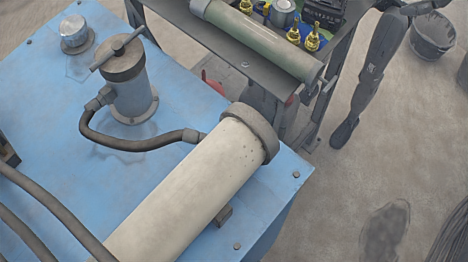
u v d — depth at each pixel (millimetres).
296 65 769
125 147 698
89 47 953
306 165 813
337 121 1714
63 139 819
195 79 911
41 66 921
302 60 765
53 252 693
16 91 880
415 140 1682
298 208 1510
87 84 895
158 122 851
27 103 863
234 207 763
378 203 1527
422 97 1807
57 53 943
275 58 789
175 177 646
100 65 694
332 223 1482
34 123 836
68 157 798
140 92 789
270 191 782
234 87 1554
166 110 866
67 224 543
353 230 1469
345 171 1595
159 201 620
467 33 2008
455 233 1422
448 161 1634
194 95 889
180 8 903
